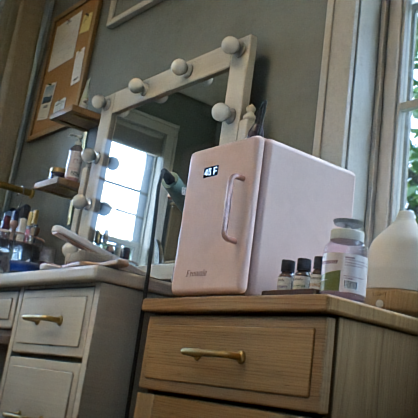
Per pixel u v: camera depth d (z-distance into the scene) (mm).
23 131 3110
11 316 1526
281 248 1217
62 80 2945
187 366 1148
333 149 1621
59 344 1327
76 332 1292
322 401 931
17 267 1991
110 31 2745
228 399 1060
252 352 1044
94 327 1261
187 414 1119
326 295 955
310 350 960
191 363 1143
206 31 2210
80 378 1242
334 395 941
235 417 1037
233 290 1165
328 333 955
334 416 935
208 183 1297
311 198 1276
